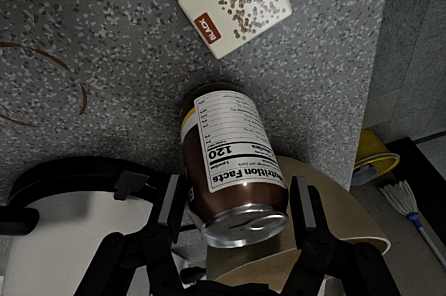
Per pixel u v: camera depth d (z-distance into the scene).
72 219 0.226
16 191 0.245
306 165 0.274
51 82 0.189
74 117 0.216
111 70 0.189
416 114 1.798
